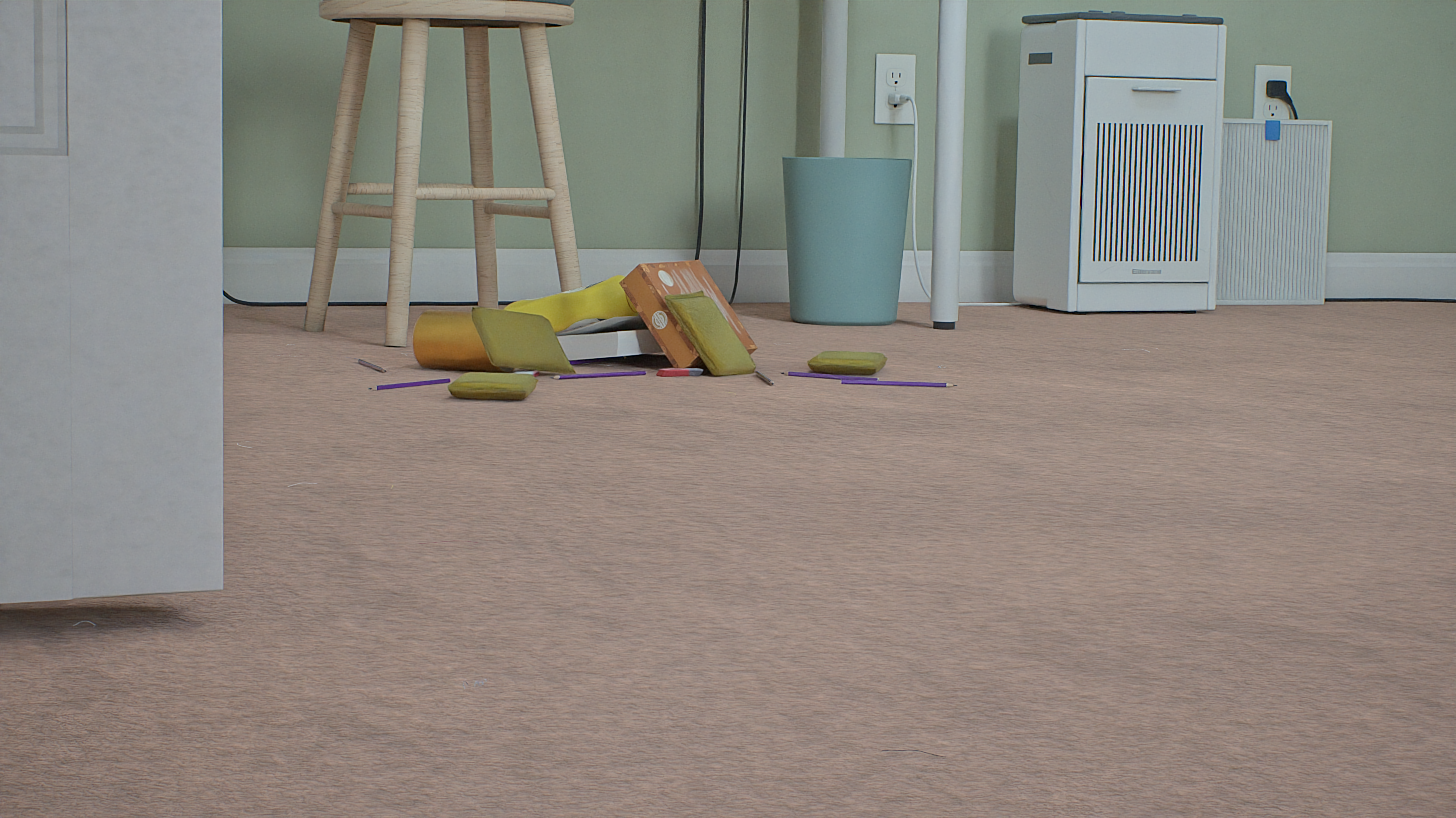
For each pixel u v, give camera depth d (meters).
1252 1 4.402
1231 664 1.353
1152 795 1.079
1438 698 1.279
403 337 3.191
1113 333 3.651
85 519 1.363
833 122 4.075
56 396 1.350
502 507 1.862
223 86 3.882
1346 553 1.727
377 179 3.969
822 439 2.315
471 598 1.500
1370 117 4.498
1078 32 3.955
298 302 3.875
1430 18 4.514
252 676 1.277
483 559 1.636
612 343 2.942
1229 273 4.342
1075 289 4.001
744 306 4.067
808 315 3.705
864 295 3.683
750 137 4.149
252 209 3.915
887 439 2.324
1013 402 2.671
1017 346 3.391
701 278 3.012
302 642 1.363
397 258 3.191
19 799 1.037
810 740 1.165
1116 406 2.652
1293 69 4.441
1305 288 4.393
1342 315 4.132
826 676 1.303
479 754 1.127
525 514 1.830
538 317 2.880
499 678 1.283
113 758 1.107
